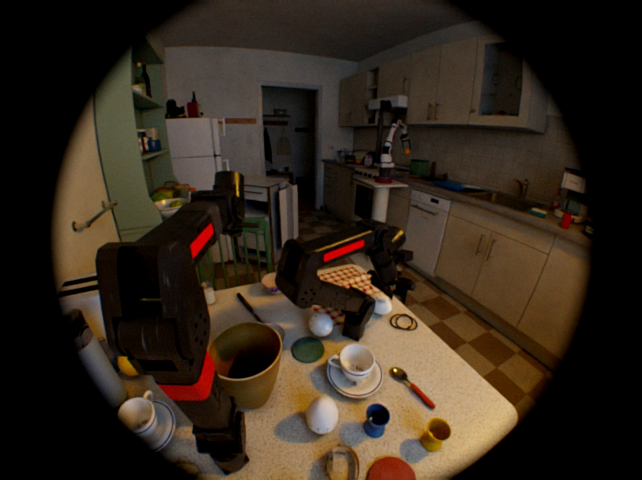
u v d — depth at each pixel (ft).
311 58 11.195
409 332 2.328
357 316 2.255
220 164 7.013
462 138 7.449
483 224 5.425
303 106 17.781
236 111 10.892
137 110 5.186
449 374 1.868
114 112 3.236
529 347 4.757
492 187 6.783
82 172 2.859
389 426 1.500
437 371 1.902
